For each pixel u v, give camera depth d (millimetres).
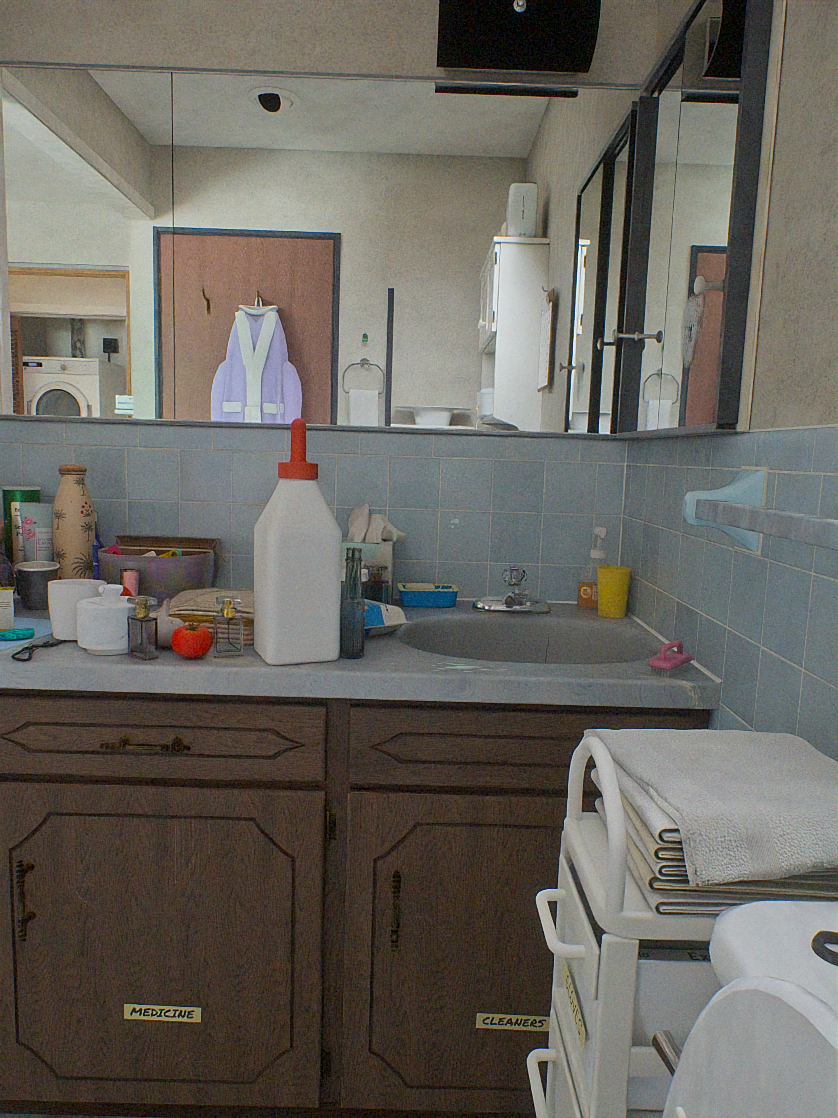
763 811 639
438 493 1676
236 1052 1208
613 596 1549
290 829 1161
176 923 1180
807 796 684
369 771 1149
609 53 1566
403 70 1568
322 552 1140
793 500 927
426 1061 1212
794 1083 362
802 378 925
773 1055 382
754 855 620
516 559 1695
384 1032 1205
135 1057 1209
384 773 1150
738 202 1051
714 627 1156
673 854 637
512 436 1662
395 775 1150
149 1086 1215
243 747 1144
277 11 1553
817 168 905
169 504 1676
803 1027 359
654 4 1554
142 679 1120
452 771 1150
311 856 1166
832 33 881
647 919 640
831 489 844
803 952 502
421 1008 1200
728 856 621
